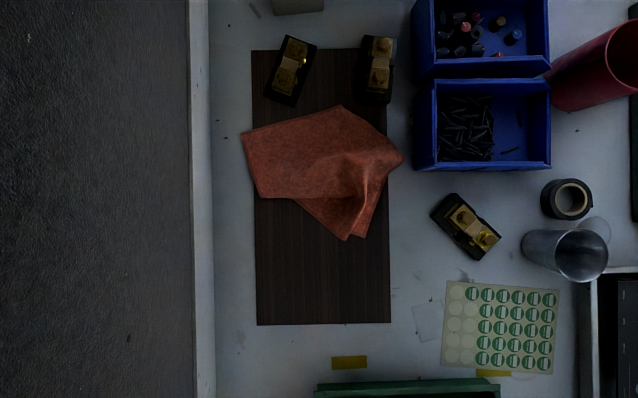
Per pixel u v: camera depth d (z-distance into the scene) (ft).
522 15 1.514
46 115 0.562
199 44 1.383
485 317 1.528
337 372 1.530
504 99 1.513
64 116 0.605
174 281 1.104
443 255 1.530
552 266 1.331
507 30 1.514
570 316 1.530
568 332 1.530
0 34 0.478
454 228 1.445
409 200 1.530
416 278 1.530
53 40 0.581
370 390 1.432
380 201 1.526
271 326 1.530
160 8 1.037
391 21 1.530
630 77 1.369
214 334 1.521
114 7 0.777
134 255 0.845
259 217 1.526
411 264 1.530
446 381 1.503
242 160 1.530
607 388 1.517
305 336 1.530
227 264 1.530
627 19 1.530
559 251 1.488
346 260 1.526
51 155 0.571
